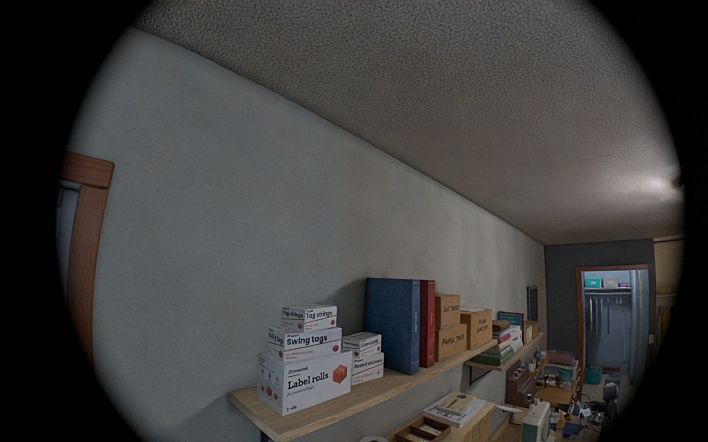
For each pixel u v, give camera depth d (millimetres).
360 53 635
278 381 542
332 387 625
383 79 724
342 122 945
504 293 2210
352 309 938
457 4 489
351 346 749
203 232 613
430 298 923
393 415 1042
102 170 459
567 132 912
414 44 600
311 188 859
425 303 917
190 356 560
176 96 585
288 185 798
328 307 664
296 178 821
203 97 633
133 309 491
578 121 838
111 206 479
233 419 606
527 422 1541
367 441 780
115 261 477
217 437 570
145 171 531
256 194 721
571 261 3552
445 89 751
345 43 605
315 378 591
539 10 473
